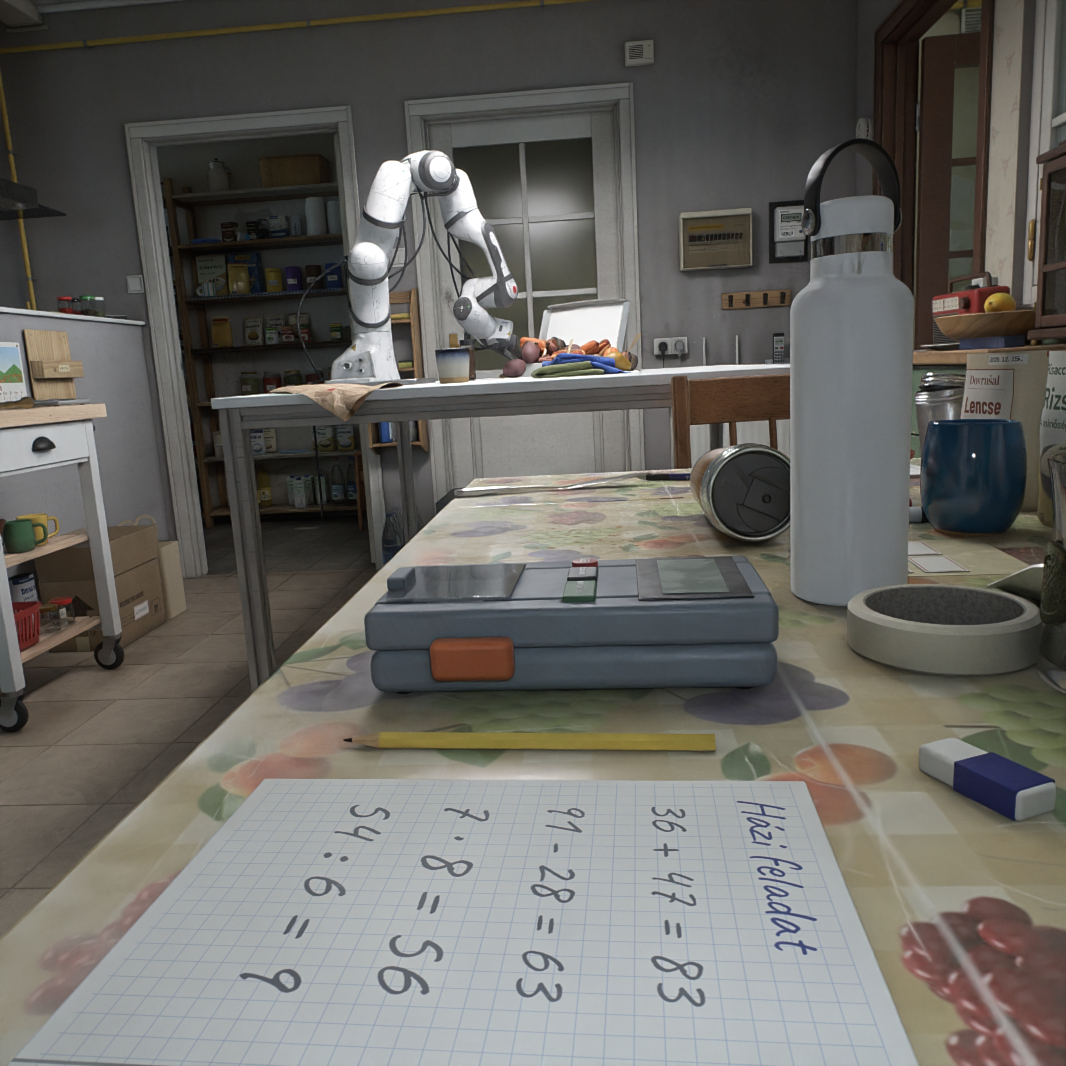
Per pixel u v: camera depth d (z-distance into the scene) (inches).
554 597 17.58
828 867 10.71
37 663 122.05
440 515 40.19
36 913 10.93
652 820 12.05
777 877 10.57
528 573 19.74
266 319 232.94
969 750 12.98
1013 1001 8.56
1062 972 8.91
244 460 75.43
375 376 101.38
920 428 48.15
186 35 151.38
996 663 16.83
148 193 158.90
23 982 9.65
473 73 151.32
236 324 233.75
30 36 155.42
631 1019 8.41
